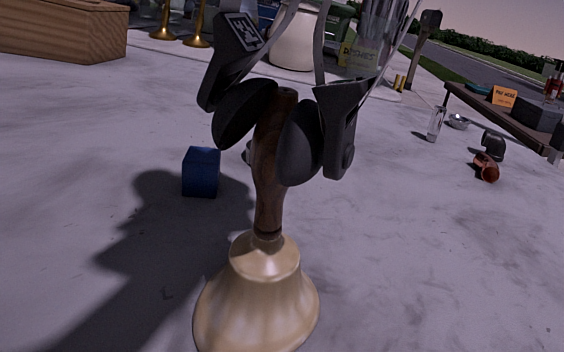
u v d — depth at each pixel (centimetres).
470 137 67.9
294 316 15.2
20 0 36.9
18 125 24.9
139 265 16.0
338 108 10.3
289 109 13.2
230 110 10.5
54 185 19.7
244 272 13.7
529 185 49.5
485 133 58.7
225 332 13.3
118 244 16.8
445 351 17.0
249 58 12.5
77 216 17.9
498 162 56.8
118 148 25.6
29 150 22.3
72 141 24.4
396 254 25.8
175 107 38.5
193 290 15.8
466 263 26.8
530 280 26.0
